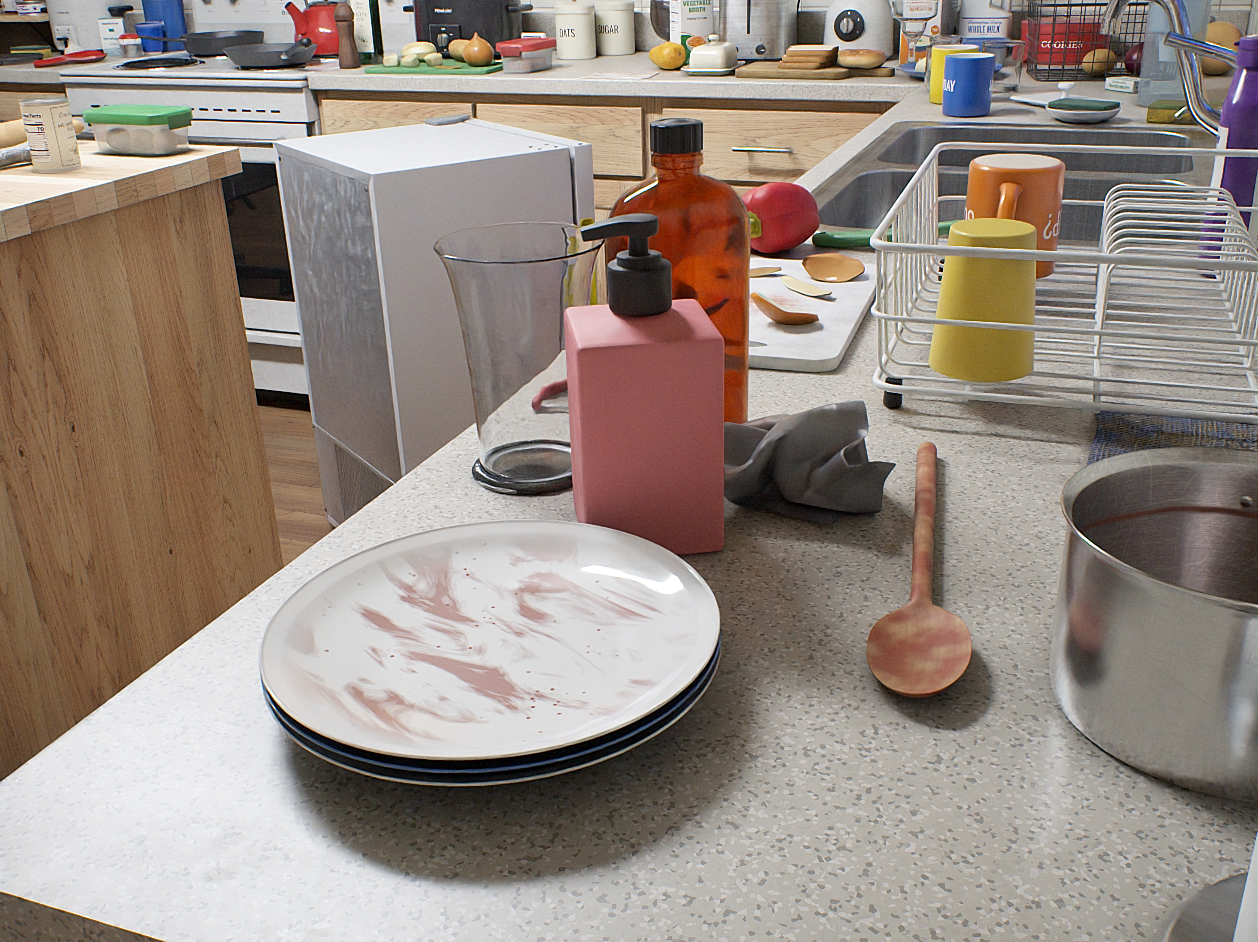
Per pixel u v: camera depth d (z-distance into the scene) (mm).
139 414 1931
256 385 3509
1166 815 487
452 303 2304
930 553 668
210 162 1996
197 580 2109
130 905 457
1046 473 785
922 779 512
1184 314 1082
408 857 477
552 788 513
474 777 492
